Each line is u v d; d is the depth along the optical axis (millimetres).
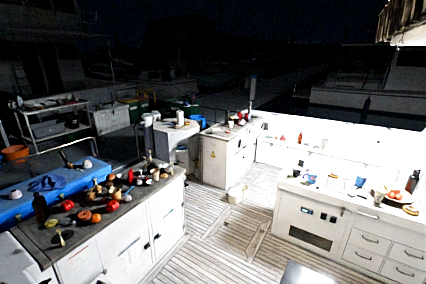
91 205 1595
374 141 3154
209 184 3300
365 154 3239
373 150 3197
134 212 1650
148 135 3687
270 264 2050
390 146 3069
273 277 1930
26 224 1413
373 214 1747
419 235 1633
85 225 1409
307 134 3642
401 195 1825
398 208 1741
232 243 2278
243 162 3576
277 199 2216
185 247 2228
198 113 6081
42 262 1157
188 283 1876
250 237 2354
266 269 2002
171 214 2087
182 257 2117
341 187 2008
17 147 4093
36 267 1121
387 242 1774
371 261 1894
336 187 2008
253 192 3127
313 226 2091
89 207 1573
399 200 1823
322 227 2043
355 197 1872
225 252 2173
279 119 3824
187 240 2312
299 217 2143
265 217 2646
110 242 1510
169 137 3257
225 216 2661
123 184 1855
